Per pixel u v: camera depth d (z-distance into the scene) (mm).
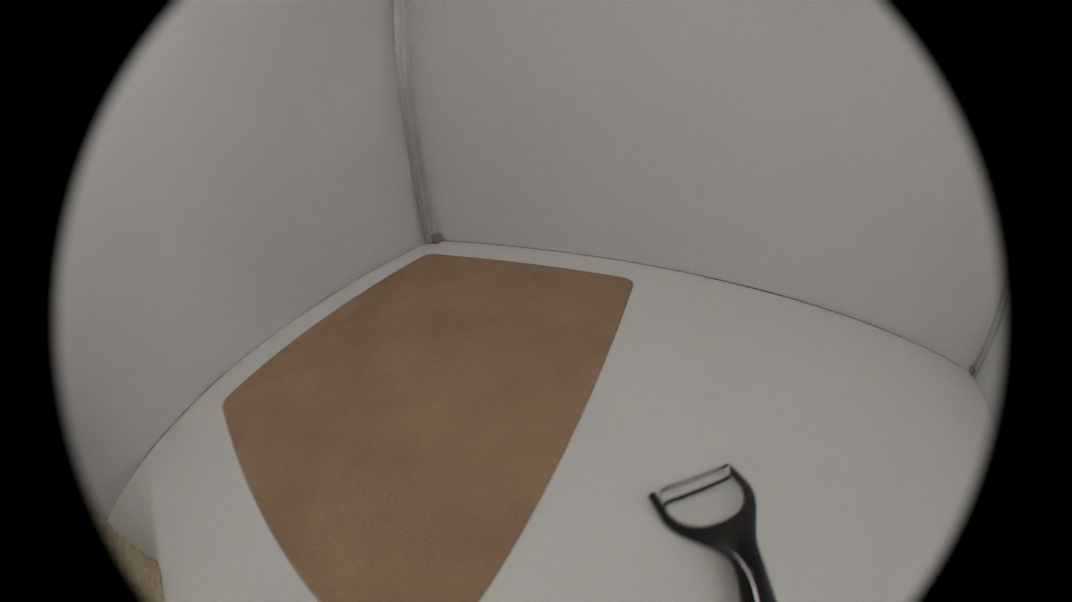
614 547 116
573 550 118
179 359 174
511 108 357
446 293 365
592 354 245
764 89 178
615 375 225
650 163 317
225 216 214
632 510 133
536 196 428
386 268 483
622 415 192
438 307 336
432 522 132
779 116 187
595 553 115
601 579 101
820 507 88
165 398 144
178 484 91
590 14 219
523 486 151
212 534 75
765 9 98
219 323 237
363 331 306
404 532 124
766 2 88
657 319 284
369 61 310
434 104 405
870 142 111
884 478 68
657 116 275
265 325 312
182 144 106
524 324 292
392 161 450
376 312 341
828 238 223
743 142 236
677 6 162
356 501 138
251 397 211
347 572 96
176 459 113
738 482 123
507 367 241
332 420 195
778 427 152
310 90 251
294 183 300
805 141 182
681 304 305
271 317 320
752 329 252
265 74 169
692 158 284
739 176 263
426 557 113
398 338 288
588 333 271
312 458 161
